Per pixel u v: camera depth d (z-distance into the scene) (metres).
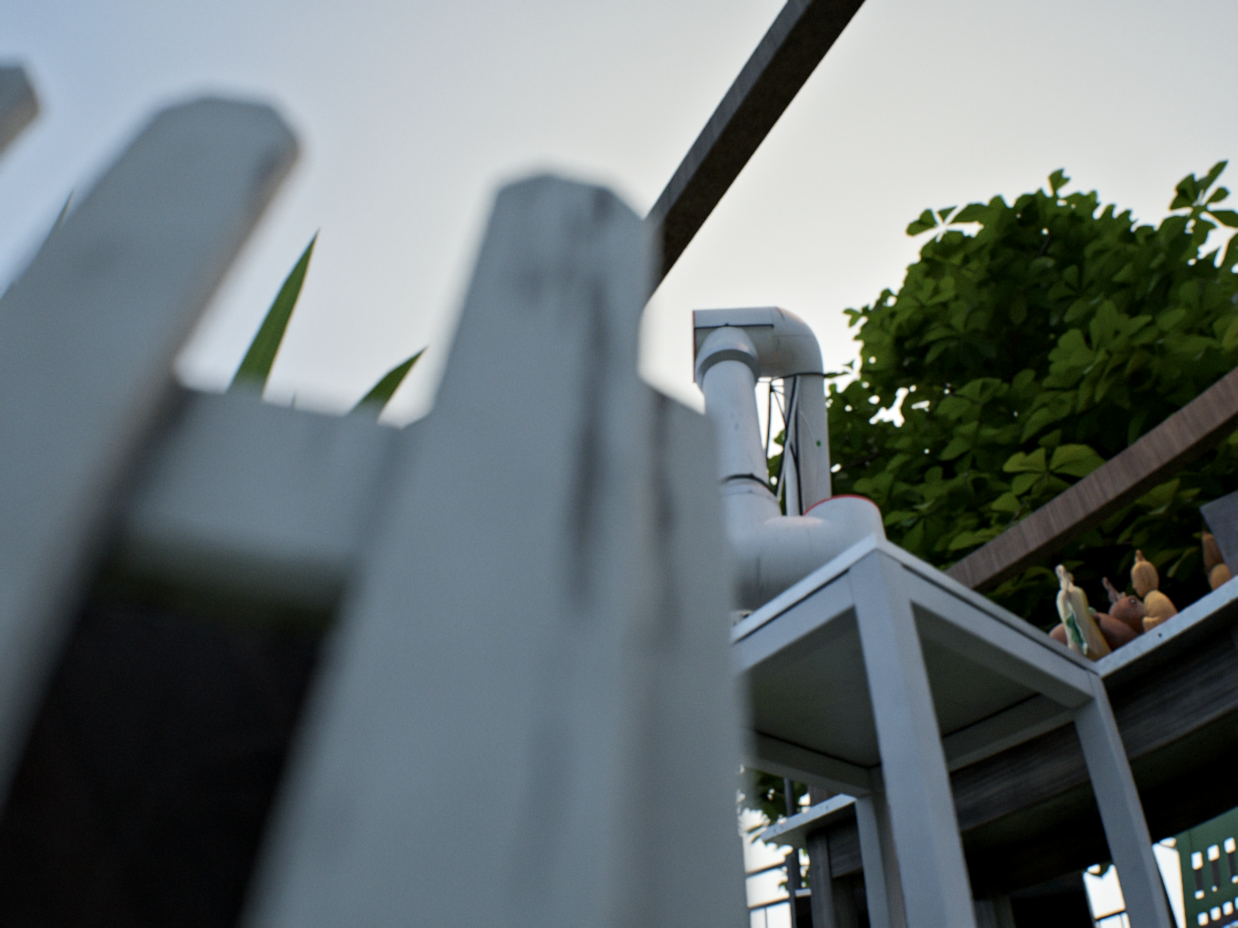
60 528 0.095
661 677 0.141
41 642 0.091
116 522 0.109
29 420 0.103
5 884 0.133
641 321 0.148
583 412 0.129
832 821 1.192
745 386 1.086
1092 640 1.134
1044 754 0.873
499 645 0.098
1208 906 1.413
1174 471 2.082
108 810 0.151
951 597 0.634
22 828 0.142
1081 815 1.190
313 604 0.116
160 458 0.118
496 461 0.118
